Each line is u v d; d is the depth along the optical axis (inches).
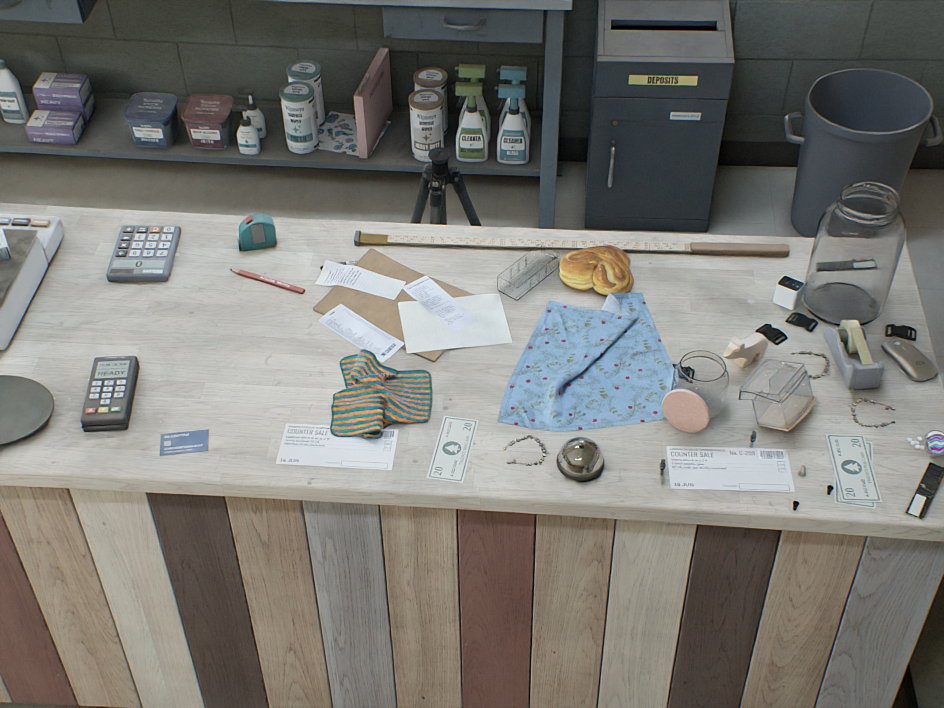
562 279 103.05
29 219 106.43
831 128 151.49
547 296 102.39
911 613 93.75
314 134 165.58
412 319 100.35
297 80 164.94
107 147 168.08
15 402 94.80
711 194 161.69
